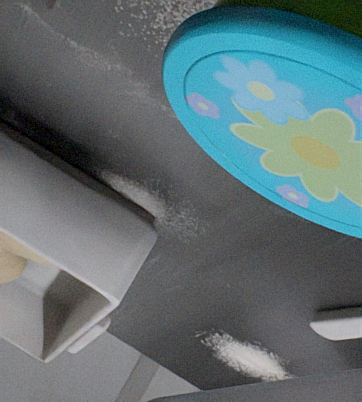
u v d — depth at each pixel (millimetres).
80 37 622
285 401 70
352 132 396
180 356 1150
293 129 416
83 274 780
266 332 925
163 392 2128
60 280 1078
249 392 70
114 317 1149
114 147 740
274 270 788
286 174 454
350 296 756
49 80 697
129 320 1127
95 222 792
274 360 986
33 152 794
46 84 705
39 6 547
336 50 359
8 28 661
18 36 663
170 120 657
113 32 597
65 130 758
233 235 769
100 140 741
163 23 560
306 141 419
